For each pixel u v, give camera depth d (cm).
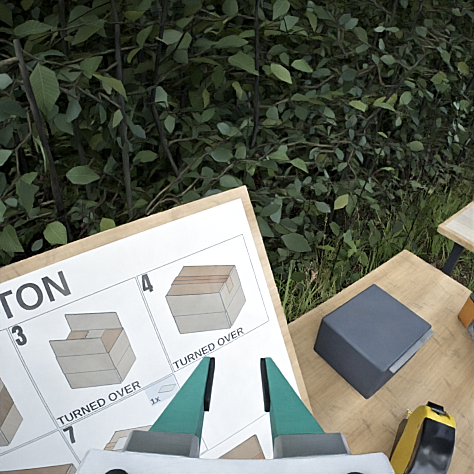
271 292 31.5
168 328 26.5
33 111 43.5
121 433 24.2
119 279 24.6
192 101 131.5
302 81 170.0
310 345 49.4
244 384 29.9
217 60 110.0
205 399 11.5
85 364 23.2
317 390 43.2
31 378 21.2
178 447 8.4
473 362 45.3
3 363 20.3
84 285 23.3
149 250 25.8
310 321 53.2
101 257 24.0
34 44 52.2
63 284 22.6
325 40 100.6
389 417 39.4
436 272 62.7
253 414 30.4
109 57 174.1
